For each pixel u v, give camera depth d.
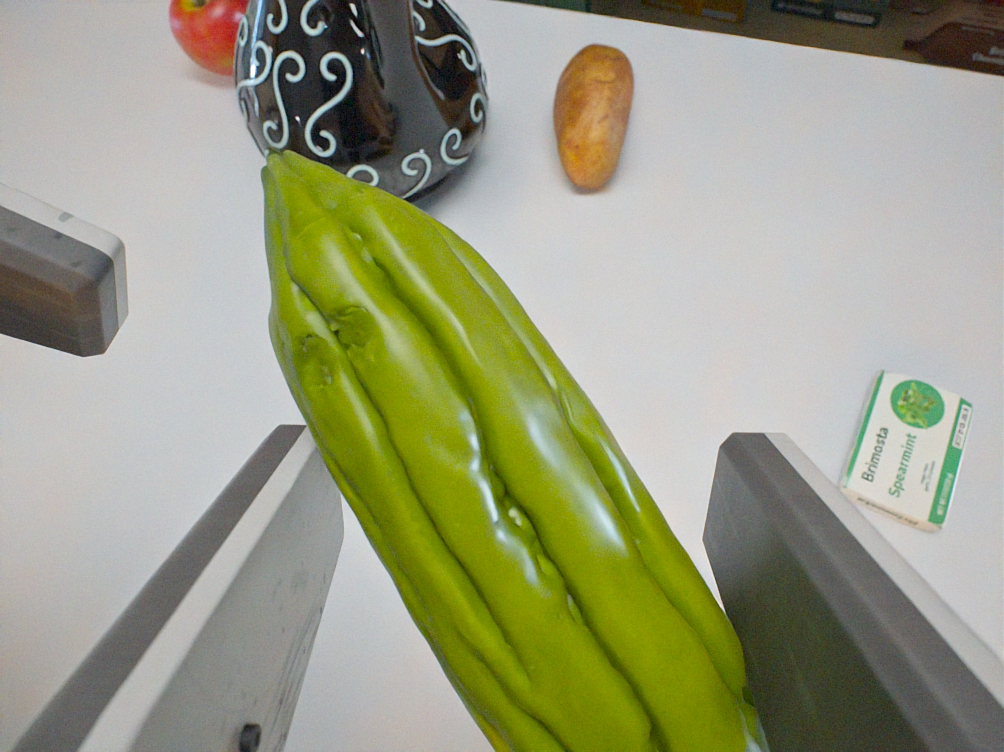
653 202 0.439
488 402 0.072
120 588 0.347
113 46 0.576
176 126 0.518
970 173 0.427
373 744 0.303
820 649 0.062
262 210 0.467
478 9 0.555
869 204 0.422
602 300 0.406
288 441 0.086
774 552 0.073
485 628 0.072
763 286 0.400
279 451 0.083
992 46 0.727
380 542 0.076
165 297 0.438
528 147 0.473
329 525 0.092
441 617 0.073
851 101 0.467
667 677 0.073
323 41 0.363
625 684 0.074
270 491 0.074
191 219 0.469
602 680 0.072
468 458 0.071
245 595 0.062
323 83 0.370
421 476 0.070
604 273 0.415
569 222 0.437
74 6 0.611
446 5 0.412
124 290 0.092
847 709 0.057
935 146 0.440
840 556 0.064
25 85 0.561
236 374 0.404
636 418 0.367
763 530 0.076
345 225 0.076
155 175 0.494
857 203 0.424
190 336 0.421
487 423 0.072
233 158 0.495
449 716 0.305
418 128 0.380
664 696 0.073
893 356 0.371
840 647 0.058
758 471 0.081
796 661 0.067
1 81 0.566
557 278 0.417
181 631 0.053
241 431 0.385
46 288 0.080
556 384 0.080
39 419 0.401
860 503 0.331
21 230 0.078
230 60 0.510
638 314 0.399
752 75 0.488
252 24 0.377
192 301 0.434
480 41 0.535
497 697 0.074
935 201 0.419
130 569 0.352
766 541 0.075
